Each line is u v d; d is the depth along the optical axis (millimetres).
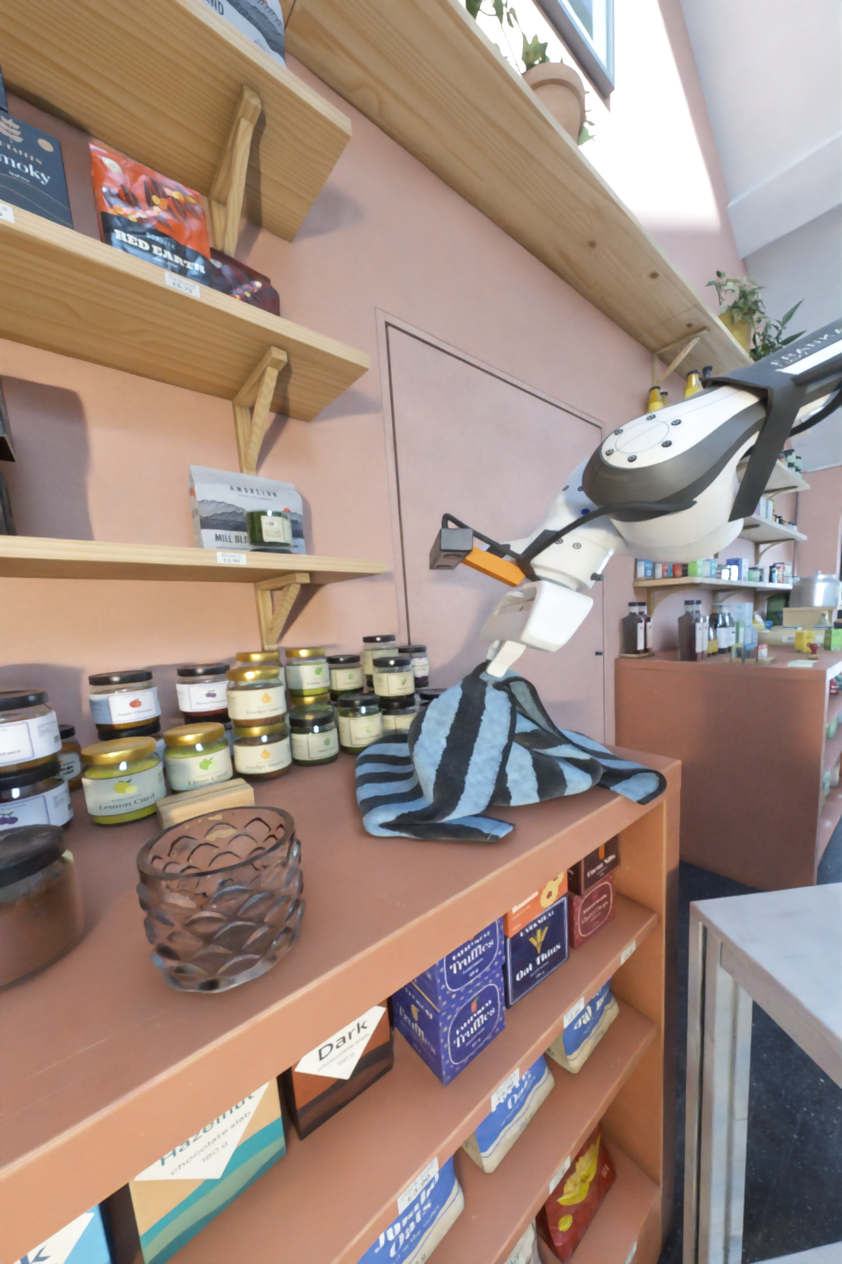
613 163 1408
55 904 241
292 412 766
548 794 413
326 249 811
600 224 1096
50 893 239
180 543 688
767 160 1915
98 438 615
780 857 1306
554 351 1273
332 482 849
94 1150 165
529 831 369
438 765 395
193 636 709
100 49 501
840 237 2061
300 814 417
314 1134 315
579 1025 507
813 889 457
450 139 888
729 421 276
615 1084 485
